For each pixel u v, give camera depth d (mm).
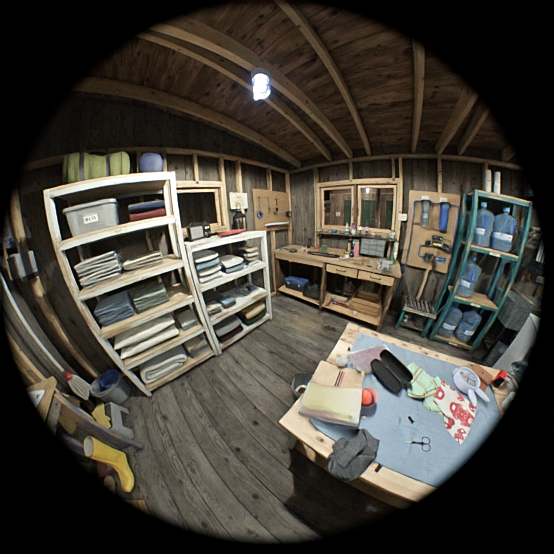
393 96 549
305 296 2352
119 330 730
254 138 1461
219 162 1493
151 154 692
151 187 952
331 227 2273
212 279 1351
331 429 278
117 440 333
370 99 679
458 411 153
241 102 933
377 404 311
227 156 1499
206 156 1370
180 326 1285
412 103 521
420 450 129
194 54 316
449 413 163
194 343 1348
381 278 1366
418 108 483
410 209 1325
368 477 127
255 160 1893
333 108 921
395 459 141
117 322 766
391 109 694
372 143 1312
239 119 1195
